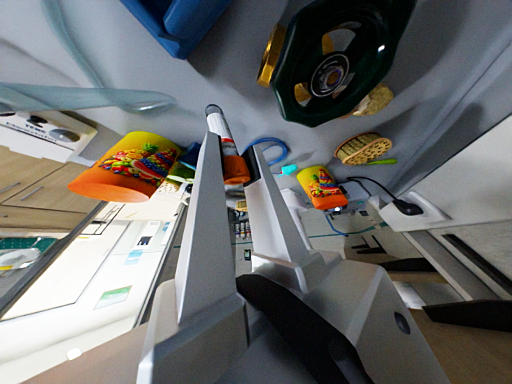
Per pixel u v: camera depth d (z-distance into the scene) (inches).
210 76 4.86
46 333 73.17
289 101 2.65
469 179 6.23
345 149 8.65
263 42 4.15
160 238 141.48
